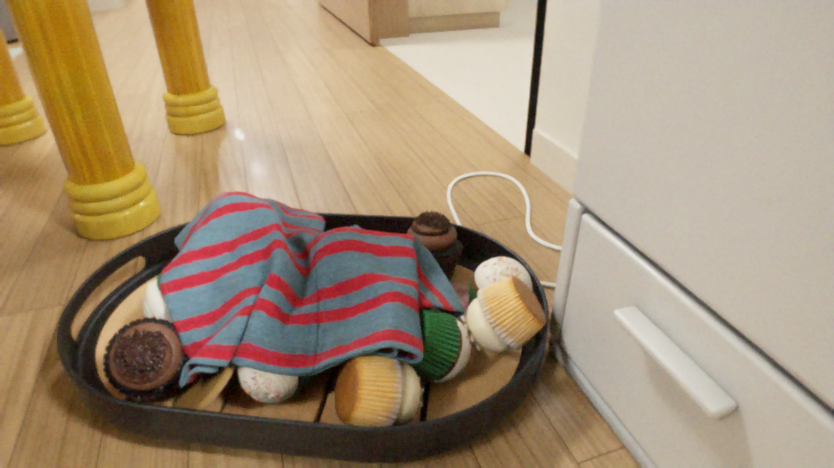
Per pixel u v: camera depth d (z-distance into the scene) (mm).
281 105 1210
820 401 275
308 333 433
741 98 261
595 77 373
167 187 856
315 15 2305
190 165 930
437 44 1737
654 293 354
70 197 689
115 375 408
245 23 2182
